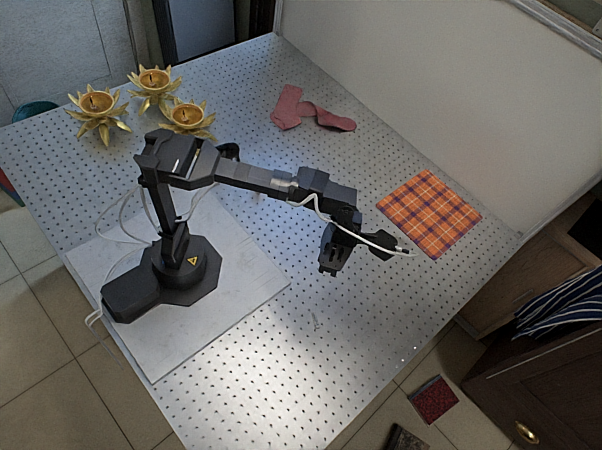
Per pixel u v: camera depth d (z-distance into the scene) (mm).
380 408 1731
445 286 1184
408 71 1336
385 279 1165
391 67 1378
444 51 1208
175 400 914
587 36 918
